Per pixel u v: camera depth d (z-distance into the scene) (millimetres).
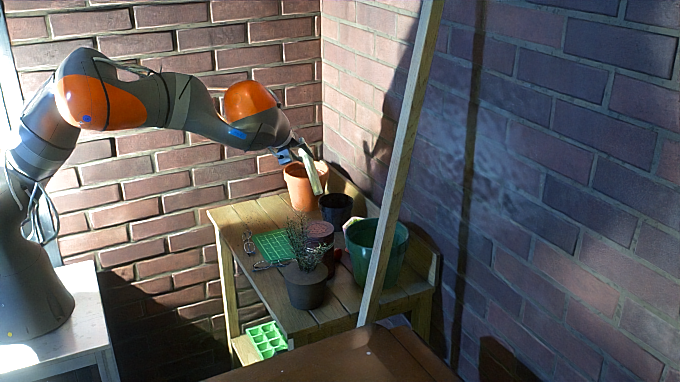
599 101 1003
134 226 1919
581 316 1139
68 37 1620
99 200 1833
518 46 1154
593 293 1102
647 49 898
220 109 1901
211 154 1944
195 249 2055
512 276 1309
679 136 883
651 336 998
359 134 1846
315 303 1486
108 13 1640
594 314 1109
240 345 2151
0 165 1445
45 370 1470
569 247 1133
